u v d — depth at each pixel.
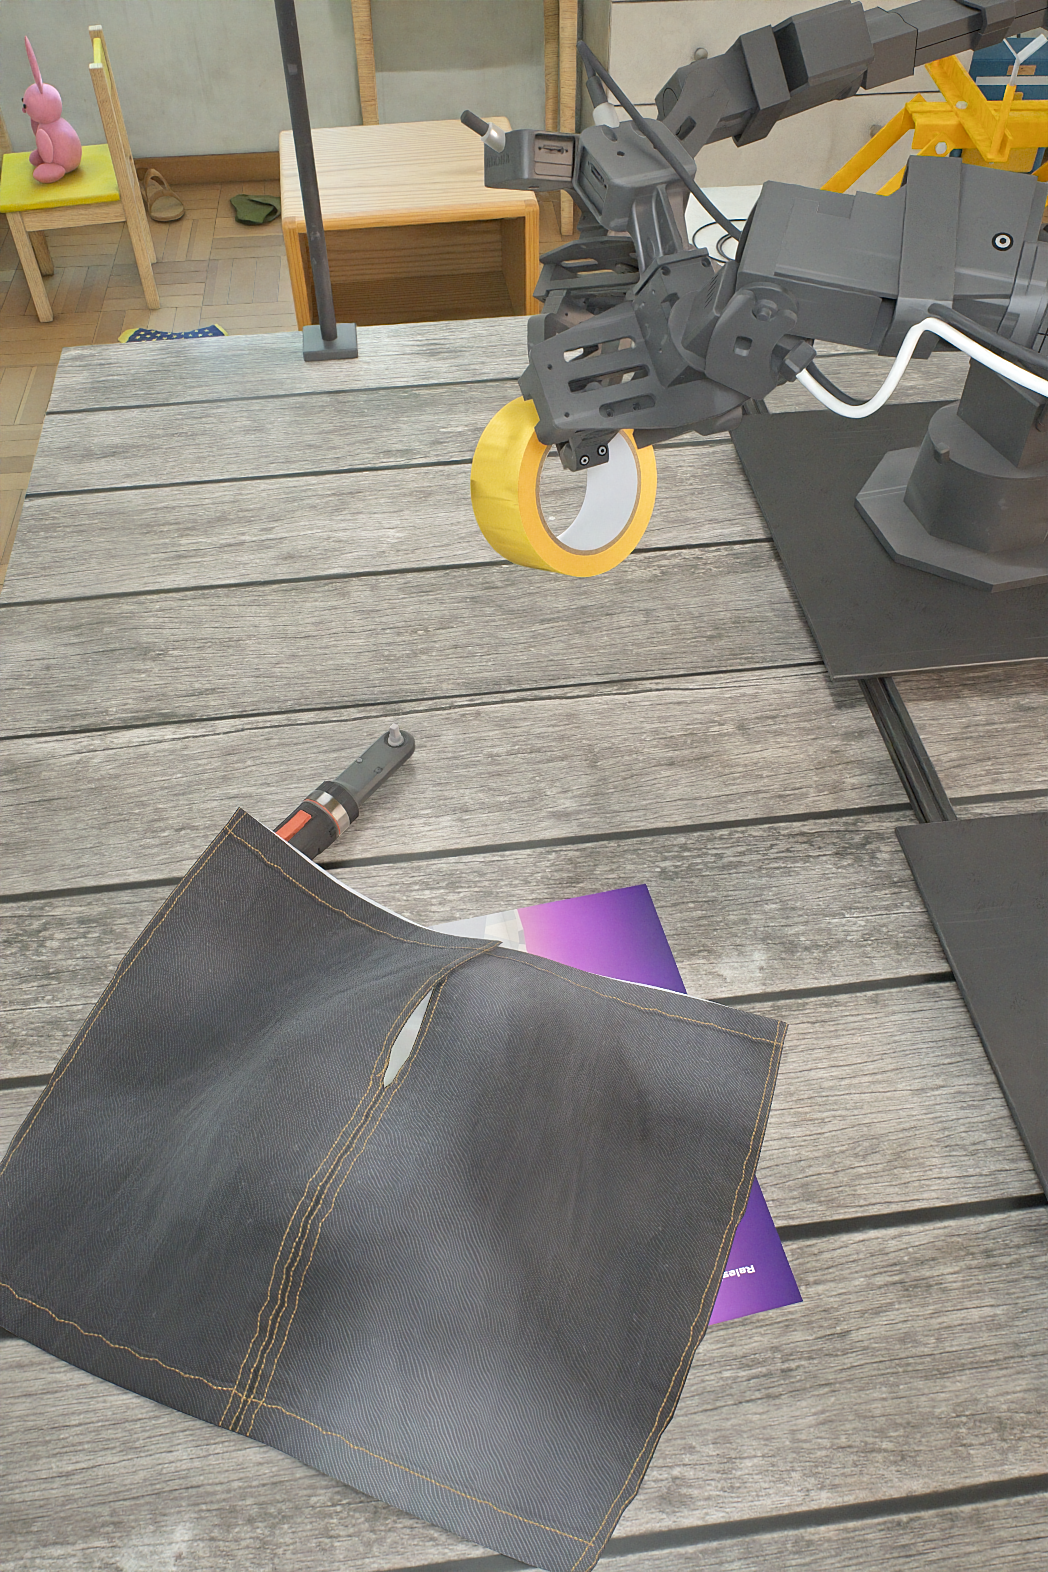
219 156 3.396
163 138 3.359
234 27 3.179
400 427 1.273
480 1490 0.621
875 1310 0.683
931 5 0.775
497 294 2.175
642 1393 0.653
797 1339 0.673
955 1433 0.642
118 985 0.792
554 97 3.297
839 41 0.723
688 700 1.003
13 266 3.119
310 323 1.913
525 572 1.114
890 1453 0.636
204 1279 0.671
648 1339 0.671
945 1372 0.661
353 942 0.844
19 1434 0.645
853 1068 0.782
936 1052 0.789
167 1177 0.717
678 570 1.114
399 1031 0.737
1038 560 1.064
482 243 2.192
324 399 1.310
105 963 0.839
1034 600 1.043
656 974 0.829
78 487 1.207
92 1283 0.692
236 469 1.225
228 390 1.323
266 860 0.849
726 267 0.549
